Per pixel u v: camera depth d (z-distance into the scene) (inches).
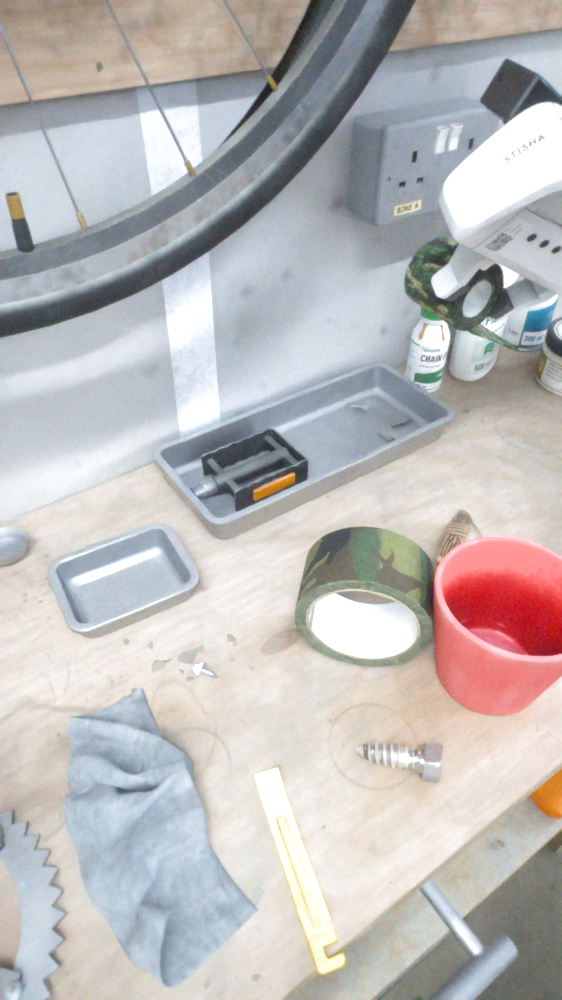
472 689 18.38
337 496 26.05
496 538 19.25
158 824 16.03
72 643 21.02
